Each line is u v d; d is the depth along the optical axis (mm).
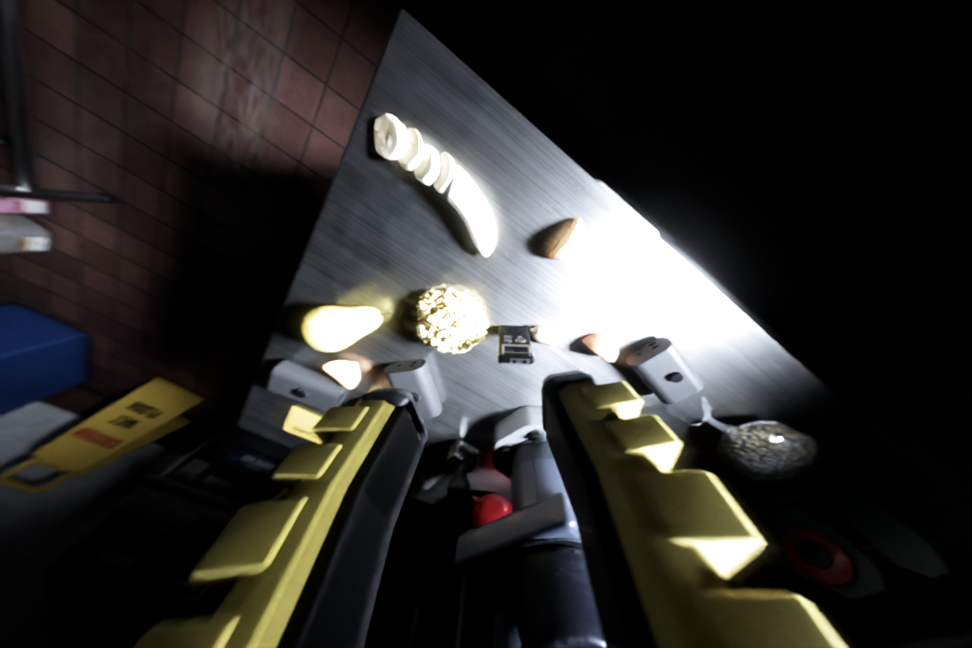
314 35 863
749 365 373
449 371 396
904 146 947
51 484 1161
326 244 313
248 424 465
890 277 1164
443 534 1875
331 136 990
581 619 214
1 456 1293
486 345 372
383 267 324
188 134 1002
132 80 932
